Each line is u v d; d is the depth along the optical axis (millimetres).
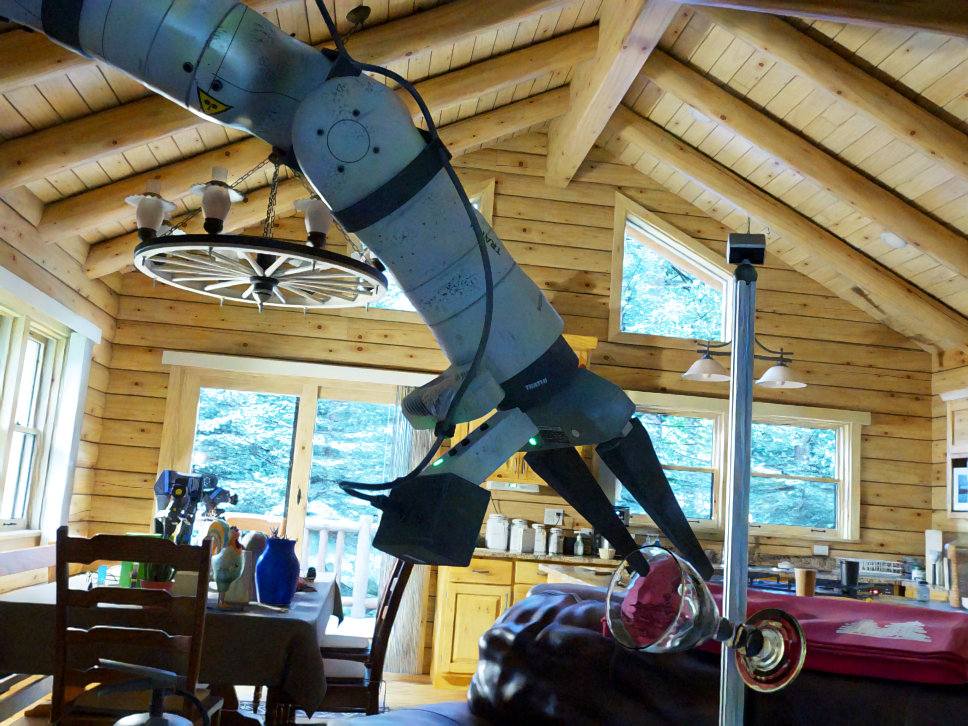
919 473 7314
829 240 6607
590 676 2221
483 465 568
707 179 6595
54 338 5609
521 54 5628
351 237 7016
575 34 5703
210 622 3207
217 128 5122
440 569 6529
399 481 544
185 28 516
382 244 554
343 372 6724
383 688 6030
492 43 5464
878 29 4675
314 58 573
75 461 5649
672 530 616
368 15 4523
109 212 5204
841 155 5779
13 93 4022
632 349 7184
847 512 7192
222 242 3721
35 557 4512
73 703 3000
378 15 4616
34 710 4649
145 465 6618
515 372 575
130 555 2796
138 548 2795
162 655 3176
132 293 6796
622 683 2177
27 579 5433
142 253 3929
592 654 2231
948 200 5602
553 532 6746
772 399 7266
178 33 516
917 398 7412
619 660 2207
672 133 6627
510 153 7303
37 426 5573
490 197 7195
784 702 1963
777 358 6713
